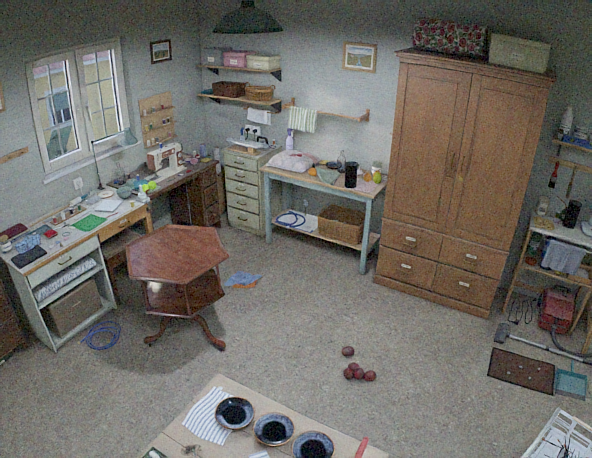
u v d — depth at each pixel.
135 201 3.303
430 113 2.812
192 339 3.070
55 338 2.891
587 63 2.522
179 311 2.713
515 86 2.444
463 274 3.230
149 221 3.408
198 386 2.697
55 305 2.793
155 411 2.498
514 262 3.496
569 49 2.548
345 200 4.095
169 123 4.008
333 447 1.399
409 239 3.336
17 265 2.476
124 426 2.377
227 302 3.448
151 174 3.757
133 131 3.754
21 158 2.788
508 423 2.438
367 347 3.049
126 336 3.055
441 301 3.443
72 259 2.787
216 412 1.510
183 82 4.071
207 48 3.890
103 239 3.001
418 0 2.932
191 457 1.367
